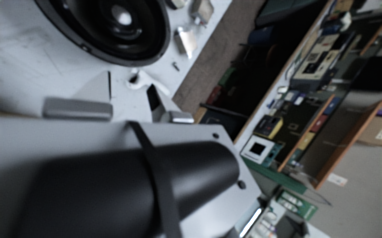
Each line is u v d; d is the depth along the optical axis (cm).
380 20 131.8
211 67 143.9
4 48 15.8
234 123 129.9
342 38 114.0
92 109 5.2
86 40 15.4
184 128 7.3
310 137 119.6
